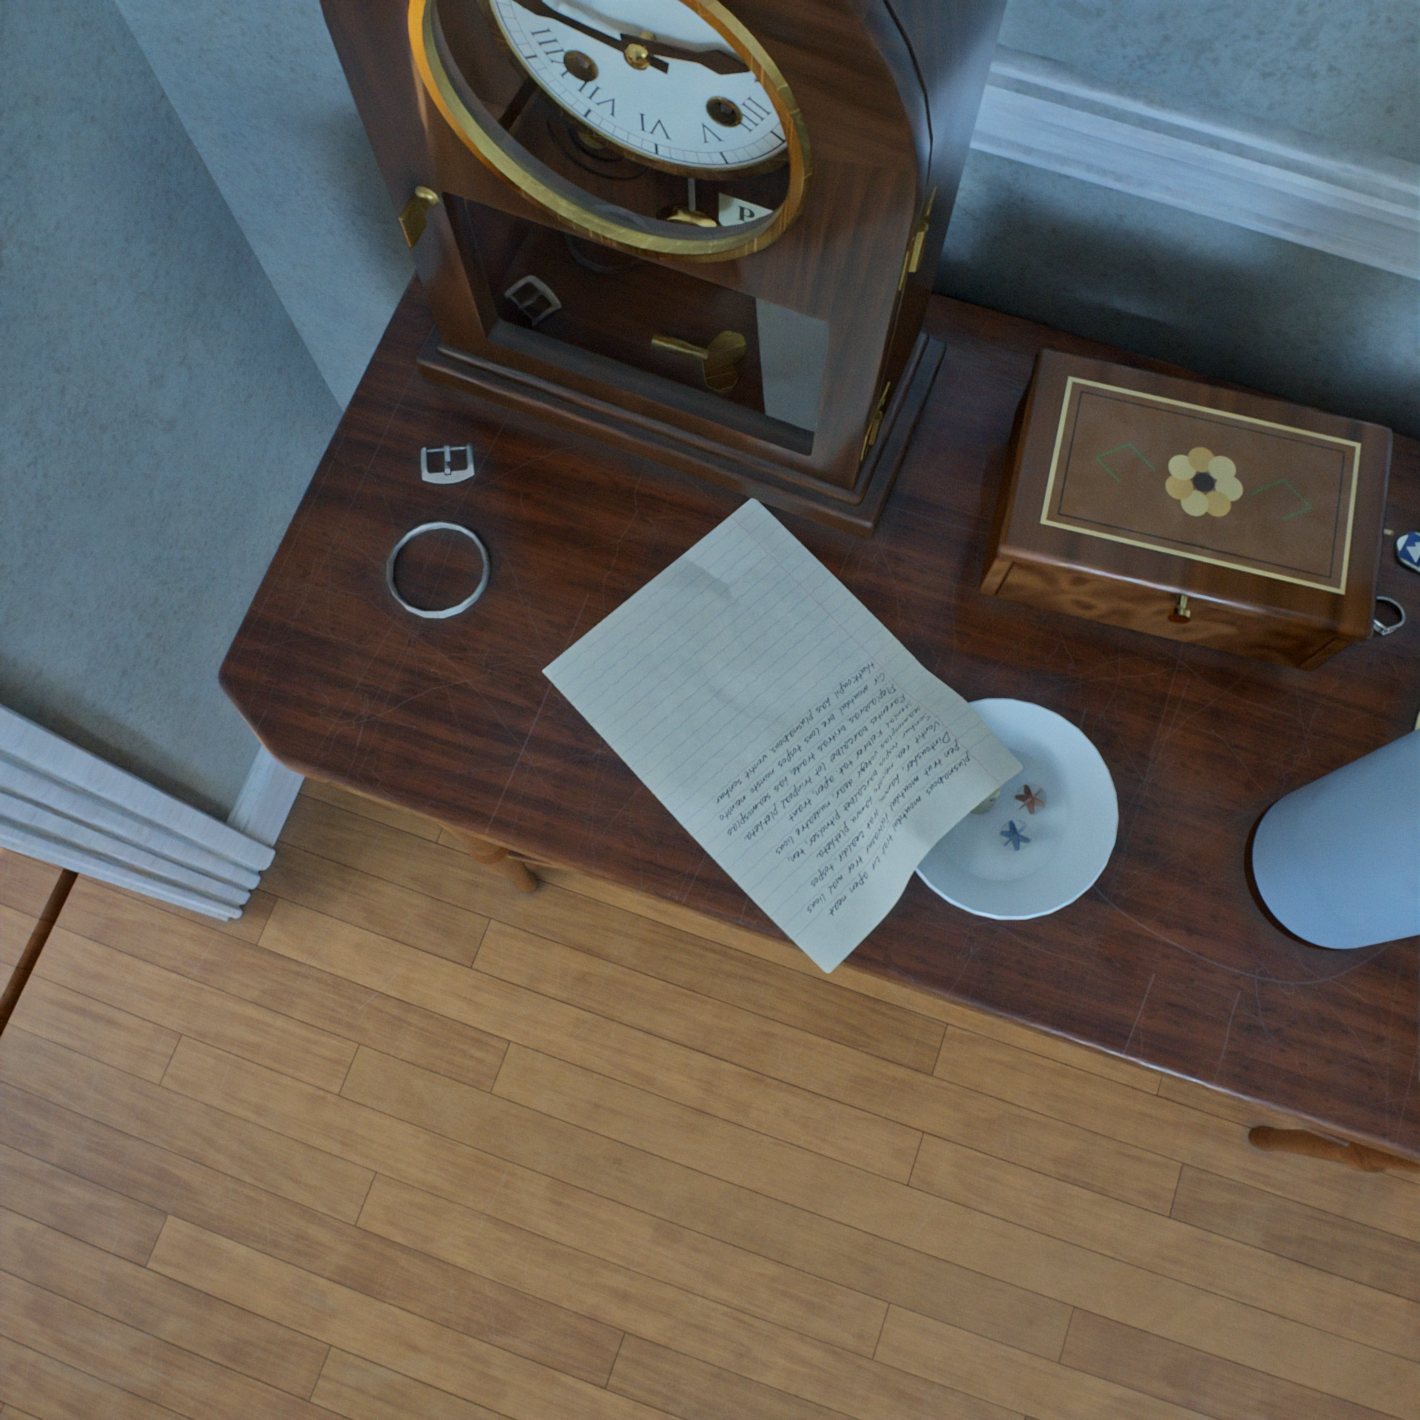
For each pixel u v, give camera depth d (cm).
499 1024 135.2
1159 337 73.5
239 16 74.6
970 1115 131.9
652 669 66.1
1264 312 68.4
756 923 62.3
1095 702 65.4
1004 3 46.3
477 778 64.6
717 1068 133.7
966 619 66.8
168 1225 129.6
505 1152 131.4
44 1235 129.3
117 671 102.3
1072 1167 130.3
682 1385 124.7
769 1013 135.3
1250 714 65.1
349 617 67.2
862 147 41.8
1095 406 62.0
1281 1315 125.7
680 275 69.0
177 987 136.7
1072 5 54.8
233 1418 124.1
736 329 67.9
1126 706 65.3
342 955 137.5
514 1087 133.3
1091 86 57.3
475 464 69.8
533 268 69.2
